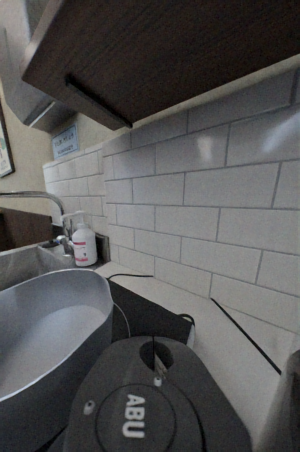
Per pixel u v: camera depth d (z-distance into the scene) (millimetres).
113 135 373
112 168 384
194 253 292
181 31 138
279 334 217
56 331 173
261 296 235
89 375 58
